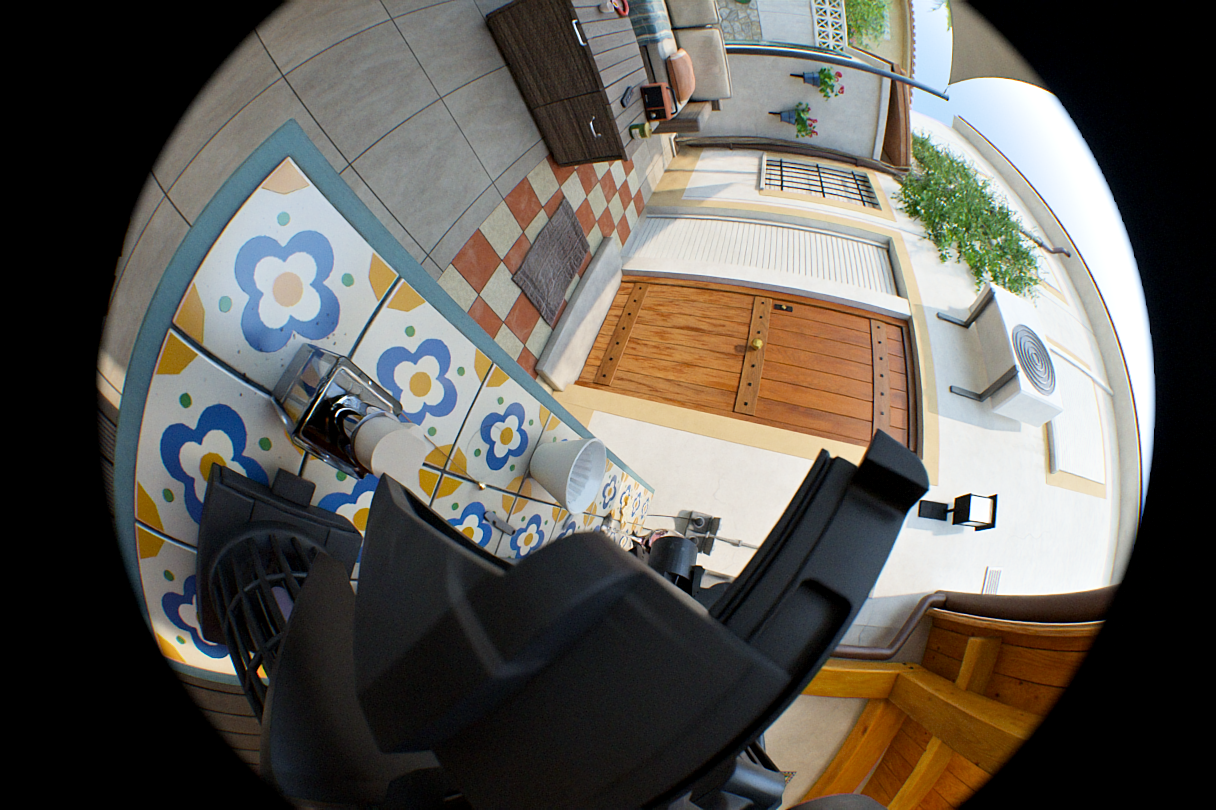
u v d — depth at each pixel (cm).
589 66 79.9
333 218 13.1
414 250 86.9
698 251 222.1
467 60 65.5
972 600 58.6
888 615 92.8
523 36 66.2
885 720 54.7
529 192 127.6
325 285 14.3
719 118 246.2
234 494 7.9
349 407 10.0
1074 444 61.7
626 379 188.0
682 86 142.4
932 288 149.0
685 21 113.0
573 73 83.8
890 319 156.4
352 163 53.6
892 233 174.8
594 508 66.0
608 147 118.3
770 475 138.3
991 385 101.3
